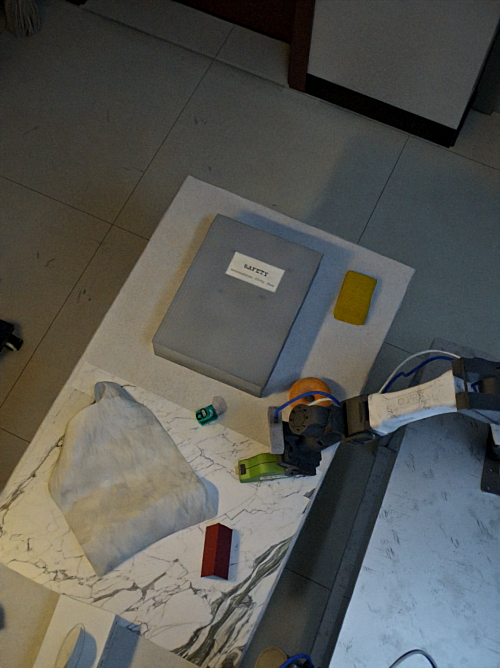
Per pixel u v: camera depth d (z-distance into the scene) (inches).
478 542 69.84
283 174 124.06
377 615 67.63
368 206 121.99
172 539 71.03
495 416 58.66
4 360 112.83
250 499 72.32
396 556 69.39
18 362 112.72
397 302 79.57
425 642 66.85
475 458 72.55
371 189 123.09
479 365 58.56
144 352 77.61
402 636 67.02
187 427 74.76
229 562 70.31
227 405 75.67
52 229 120.48
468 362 58.34
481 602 68.02
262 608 69.02
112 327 78.56
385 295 79.85
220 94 129.57
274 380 76.58
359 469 107.22
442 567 69.06
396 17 109.83
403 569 69.00
